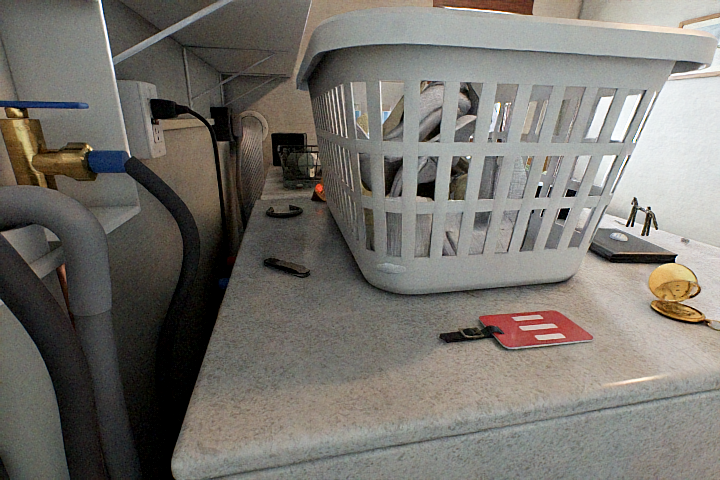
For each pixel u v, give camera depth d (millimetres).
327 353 292
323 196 815
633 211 647
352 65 302
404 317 347
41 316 171
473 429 241
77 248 233
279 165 1382
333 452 221
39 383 247
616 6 2956
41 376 247
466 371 274
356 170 350
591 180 362
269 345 301
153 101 556
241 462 208
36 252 236
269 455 211
